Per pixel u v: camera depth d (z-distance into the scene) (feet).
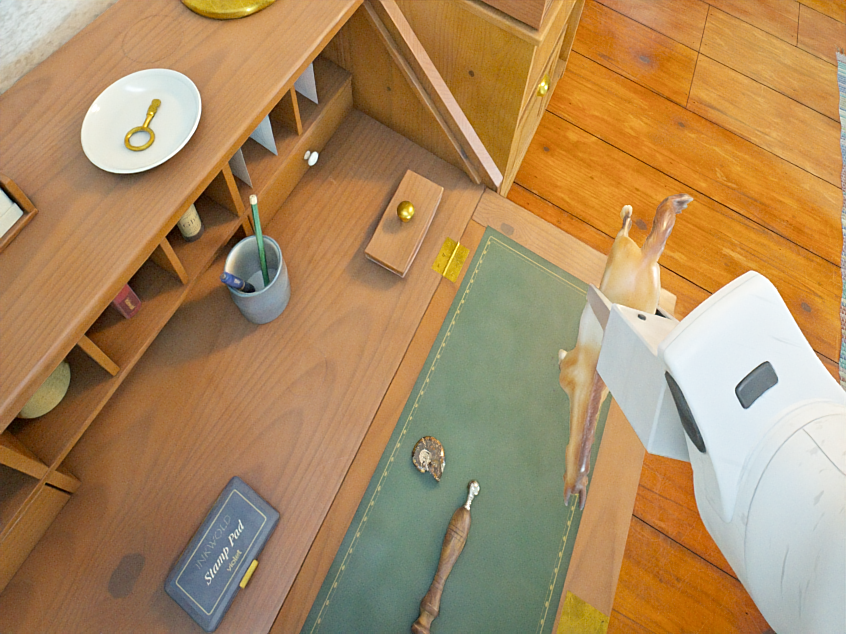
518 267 2.641
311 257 2.510
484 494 2.076
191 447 2.010
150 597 1.745
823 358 5.137
